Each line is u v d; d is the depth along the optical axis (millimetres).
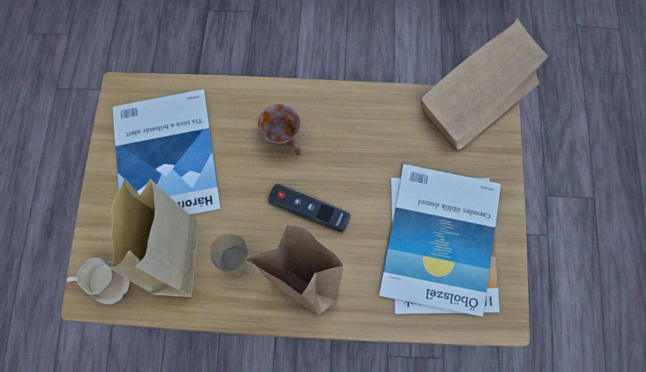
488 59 1257
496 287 1186
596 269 1655
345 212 1222
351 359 1582
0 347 1584
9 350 1582
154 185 957
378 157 1275
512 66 1251
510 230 1227
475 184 1247
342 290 1190
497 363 1578
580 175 1741
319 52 1863
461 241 1210
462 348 1590
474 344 1158
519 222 1232
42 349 1584
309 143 1285
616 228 1692
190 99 1311
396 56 1859
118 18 1904
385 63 1851
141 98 1318
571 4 1925
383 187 1255
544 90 1826
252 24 1894
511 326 1167
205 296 1185
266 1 1921
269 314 1175
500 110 1295
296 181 1259
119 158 1269
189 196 1243
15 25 1900
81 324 1606
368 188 1254
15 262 1657
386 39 1878
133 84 1328
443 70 1845
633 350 1585
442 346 1592
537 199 1718
